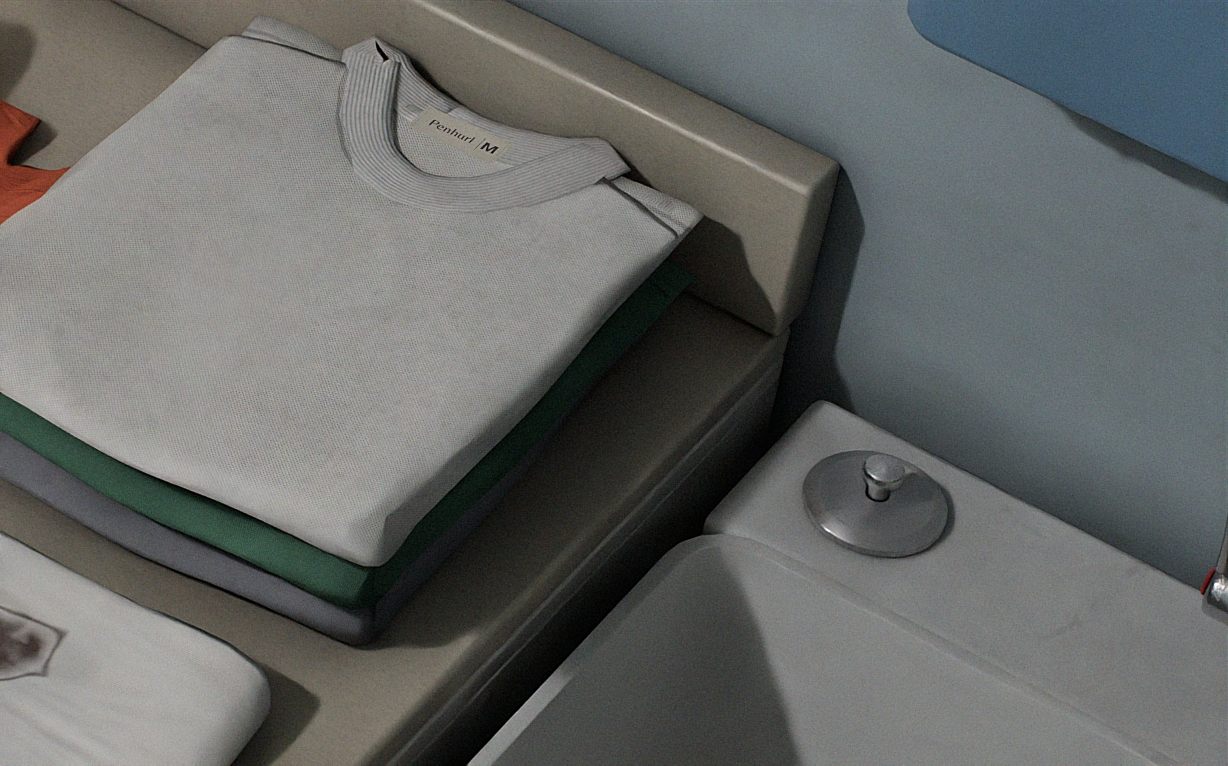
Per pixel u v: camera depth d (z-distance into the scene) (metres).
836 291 1.620
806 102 1.571
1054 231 1.534
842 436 1.615
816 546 1.555
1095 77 1.374
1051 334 1.566
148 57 1.702
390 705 1.400
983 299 1.576
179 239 1.494
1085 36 1.365
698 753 1.622
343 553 1.372
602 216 1.553
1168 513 1.584
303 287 1.488
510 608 1.453
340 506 1.369
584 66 1.600
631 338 1.547
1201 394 1.539
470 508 1.466
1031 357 1.579
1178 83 1.354
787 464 1.594
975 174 1.541
